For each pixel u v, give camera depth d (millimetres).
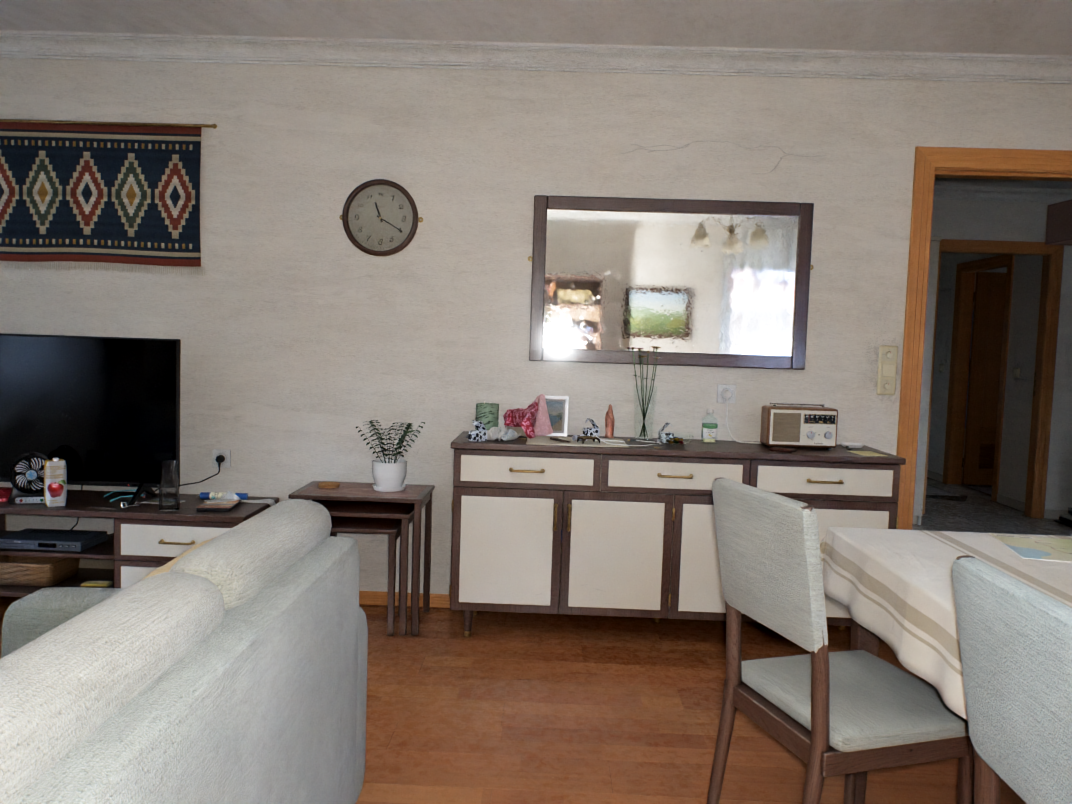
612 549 3443
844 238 3779
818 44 3579
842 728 1742
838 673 2049
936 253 6071
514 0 3224
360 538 3930
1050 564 1977
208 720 1055
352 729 1841
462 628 3656
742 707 2014
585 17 3368
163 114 3825
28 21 3613
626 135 3775
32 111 3840
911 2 3124
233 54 3773
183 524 3450
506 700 2934
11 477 3517
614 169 3786
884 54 3635
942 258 8573
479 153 3798
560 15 3356
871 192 3762
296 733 1424
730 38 3544
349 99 3798
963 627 1285
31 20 3600
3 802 764
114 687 951
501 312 3842
